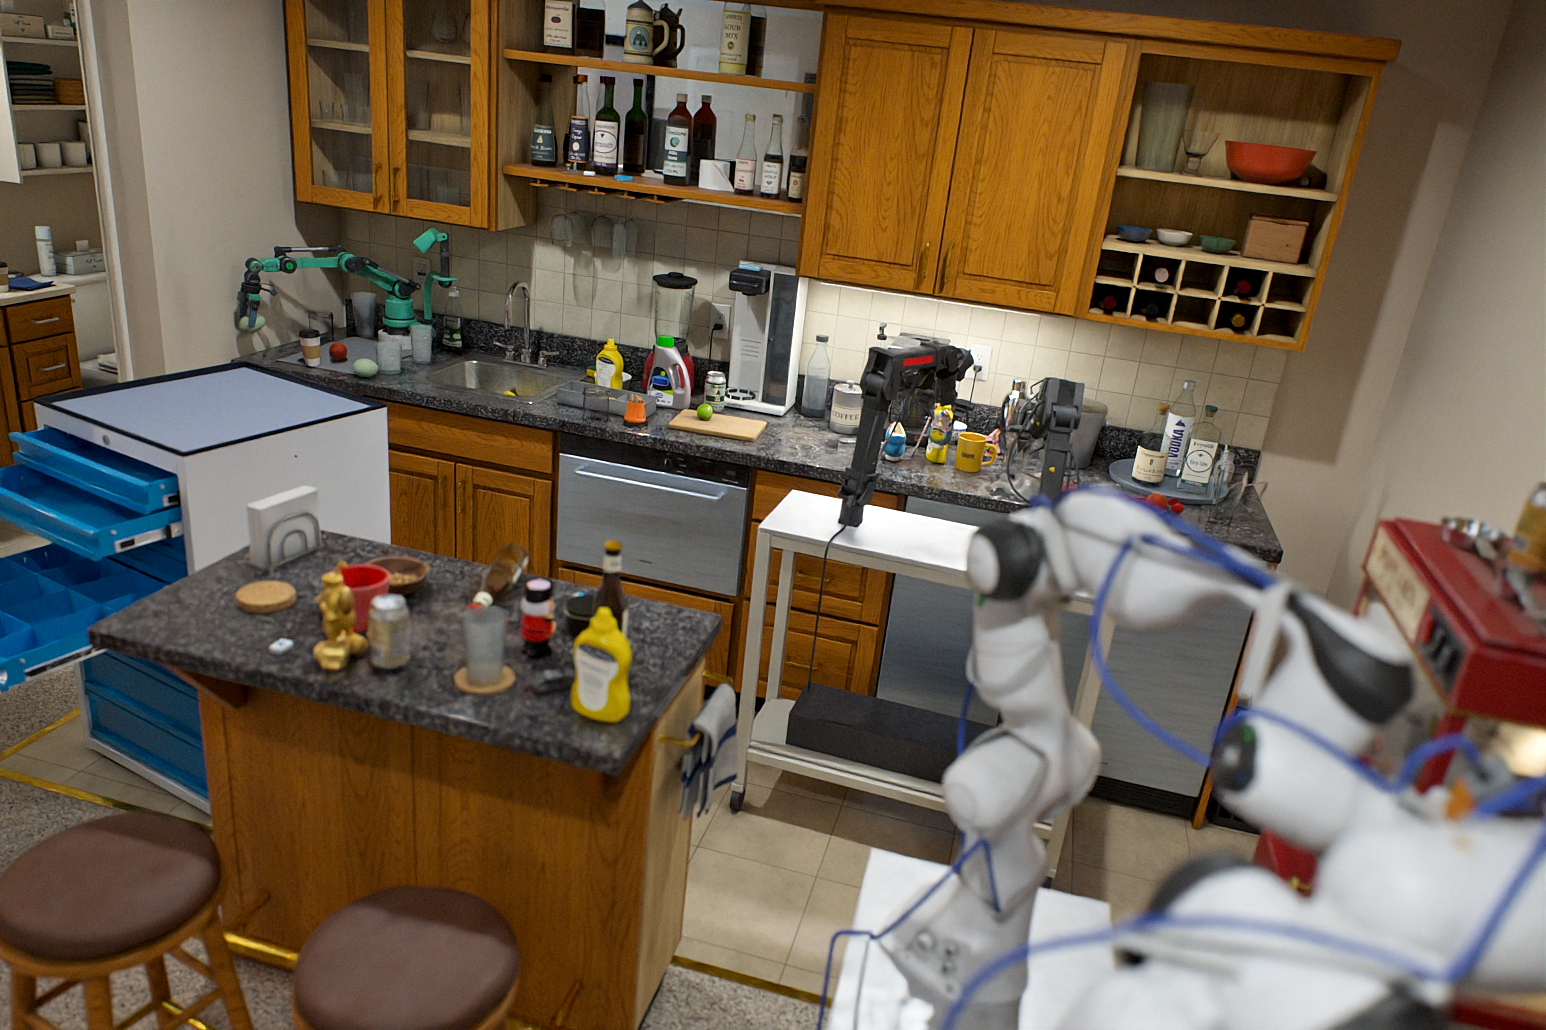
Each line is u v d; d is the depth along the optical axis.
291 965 2.200
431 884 2.236
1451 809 0.941
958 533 2.920
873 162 3.151
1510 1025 1.478
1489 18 2.949
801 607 3.364
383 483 3.049
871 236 3.222
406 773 2.152
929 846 3.080
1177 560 1.132
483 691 1.869
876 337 3.638
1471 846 0.729
